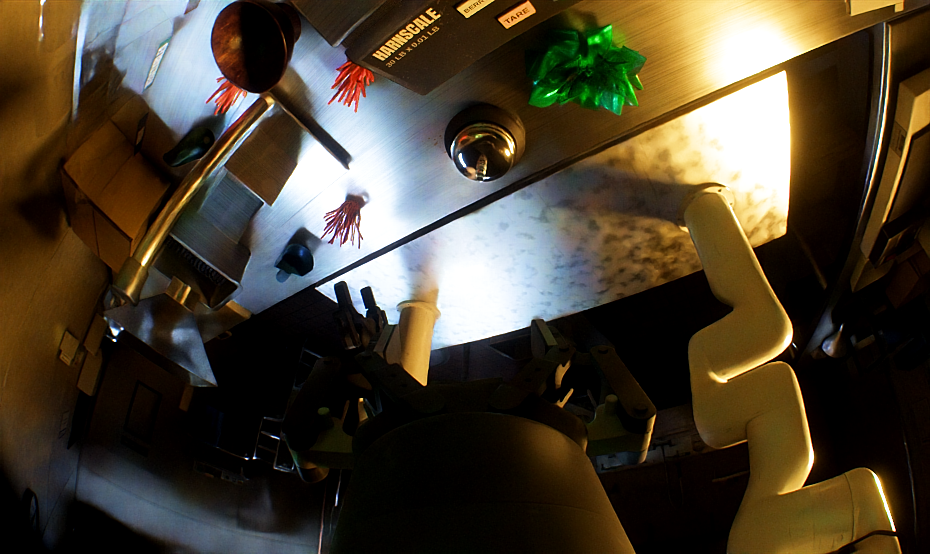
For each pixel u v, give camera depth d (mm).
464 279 780
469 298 841
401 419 106
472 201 557
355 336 448
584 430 105
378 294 839
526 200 603
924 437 670
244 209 502
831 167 1044
